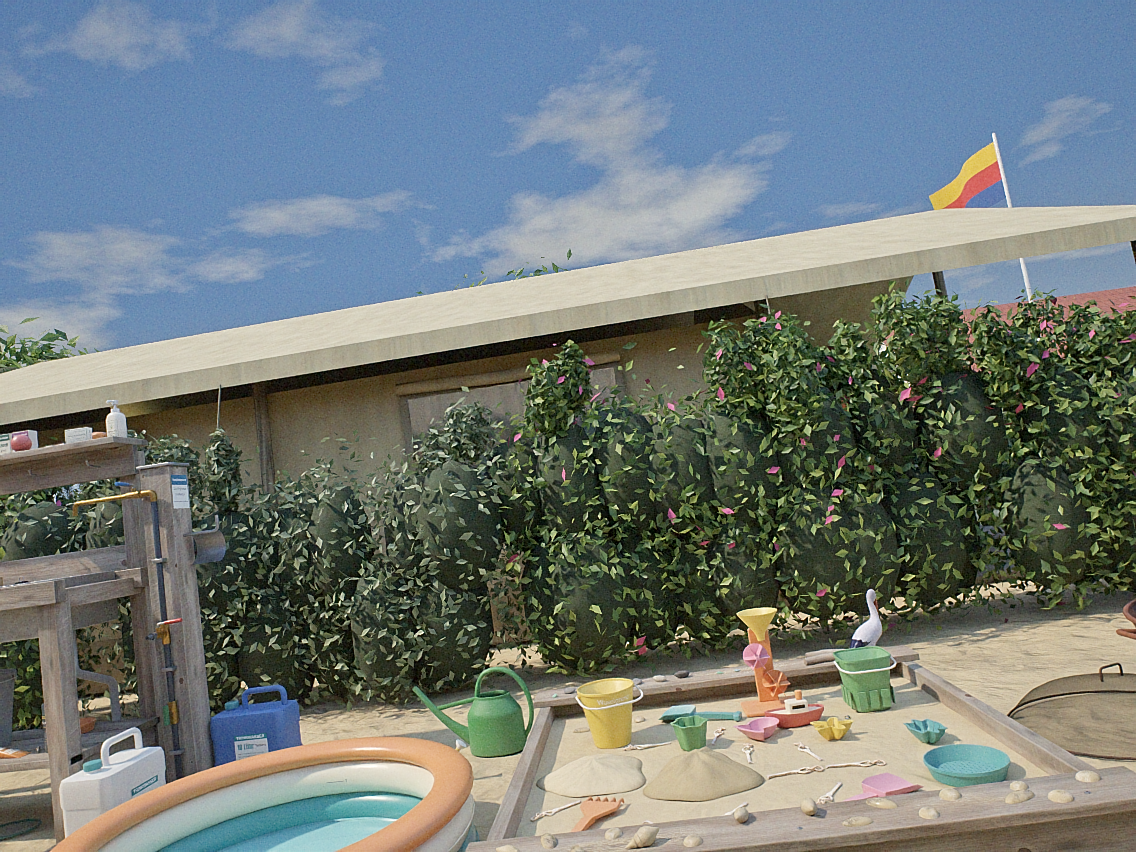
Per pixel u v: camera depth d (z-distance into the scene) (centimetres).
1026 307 370.6
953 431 342.3
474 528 351.4
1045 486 335.9
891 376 357.5
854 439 368.3
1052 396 347.8
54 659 239.8
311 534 366.2
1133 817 121.9
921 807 129.4
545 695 245.9
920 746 174.7
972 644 318.8
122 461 290.9
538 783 186.2
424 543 335.1
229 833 208.0
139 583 283.8
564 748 211.6
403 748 211.6
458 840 166.3
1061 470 340.1
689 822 137.5
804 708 201.5
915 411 370.0
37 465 294.3
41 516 384.9
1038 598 353.1
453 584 354.4
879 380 367.7
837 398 340.5
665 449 354.6
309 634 367.1
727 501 348.1
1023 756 159.3
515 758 260.5
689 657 344.1
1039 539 334.0
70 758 237.5
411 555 357.2
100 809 212.6
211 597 362.2
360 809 216.0
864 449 368.1
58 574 296.3
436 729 310.0
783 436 350.9
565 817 164.7
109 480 370.9
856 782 160.6
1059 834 122.7
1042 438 348.7
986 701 246.0
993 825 122.1
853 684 204.2
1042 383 344.5
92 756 249.0
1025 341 345.5
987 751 159.4
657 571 359.5
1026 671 270.2
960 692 193.5
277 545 378.3
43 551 377.7
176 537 276.3
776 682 219.4
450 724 272.9
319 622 373.5
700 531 340.6
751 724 199.6
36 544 377.2
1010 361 341.0
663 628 361.3
